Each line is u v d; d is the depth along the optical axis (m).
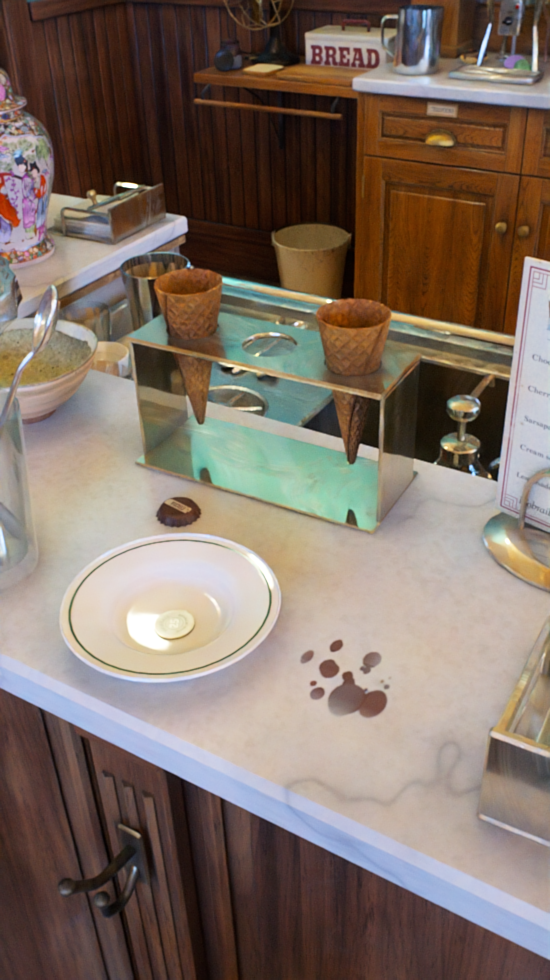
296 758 0.488
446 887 0.436
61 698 0.537
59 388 0.738
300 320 1.602
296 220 3.645
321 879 0.691
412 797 0.466
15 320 0.818
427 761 0.484
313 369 0.623
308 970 0.773
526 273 0.546
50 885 0.975
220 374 1.450
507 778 0.429
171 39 3.531
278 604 0.558
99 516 0.670
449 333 1.499
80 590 0.576
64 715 0.546
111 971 1.029
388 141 2.721
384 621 0.572
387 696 0.522
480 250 2.744
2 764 0.884
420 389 1.507
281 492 0.683
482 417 1.472
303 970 0.778
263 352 1.493
